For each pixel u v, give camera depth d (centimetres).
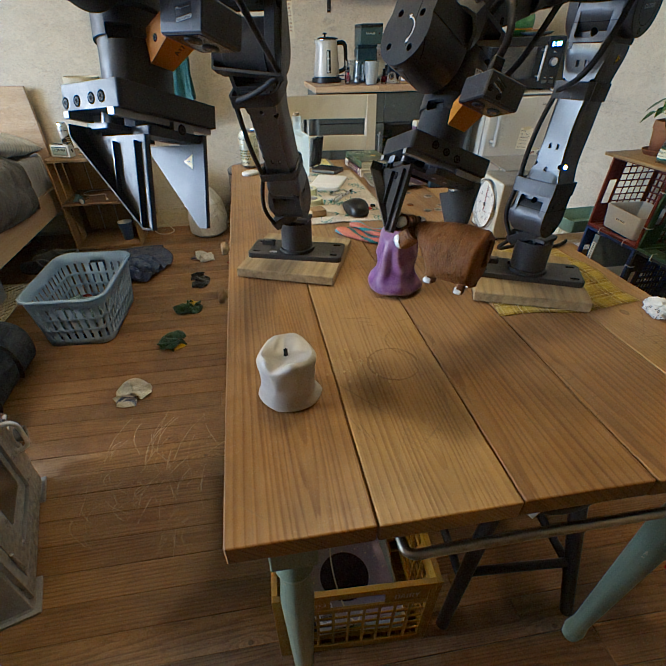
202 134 38.6
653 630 97.9
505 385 55.7
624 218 197.6
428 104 45.8
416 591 81.4
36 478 125.4
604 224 211.1
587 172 254.3
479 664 92.6
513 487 43.1
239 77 55.7
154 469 135.8
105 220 302.6
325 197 121.1
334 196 122.3
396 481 43.9
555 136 62.5
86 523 120.7
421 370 58.5
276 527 39.9
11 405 160.4
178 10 28.9
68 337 188.5
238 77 55.7
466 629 98.1
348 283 79.2
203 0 27.9
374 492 42.9
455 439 48.4
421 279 80.2
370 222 105.2
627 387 55.2
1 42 240.2
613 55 55.2
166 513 123.1
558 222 69.8
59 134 261.1
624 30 53.4
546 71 250.8
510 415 51.3
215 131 282.9
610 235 202.8
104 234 296.7
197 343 191.9
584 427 49.6
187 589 105.9
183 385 168.8
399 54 40.1
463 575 89.5
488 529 82.6
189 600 103.8
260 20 50.4
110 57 32.3
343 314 70.4
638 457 46.0
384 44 41.6
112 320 192.0
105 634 98.2
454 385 55.9
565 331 65.8
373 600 98.8
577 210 239.2
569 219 240.8
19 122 258.7
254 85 55.6
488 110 40.7
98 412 156.9
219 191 306.6
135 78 32.8
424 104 46.0
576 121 60.0
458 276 43.2
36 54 245.3
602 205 210.5
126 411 157.2
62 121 266.0
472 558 86.8
